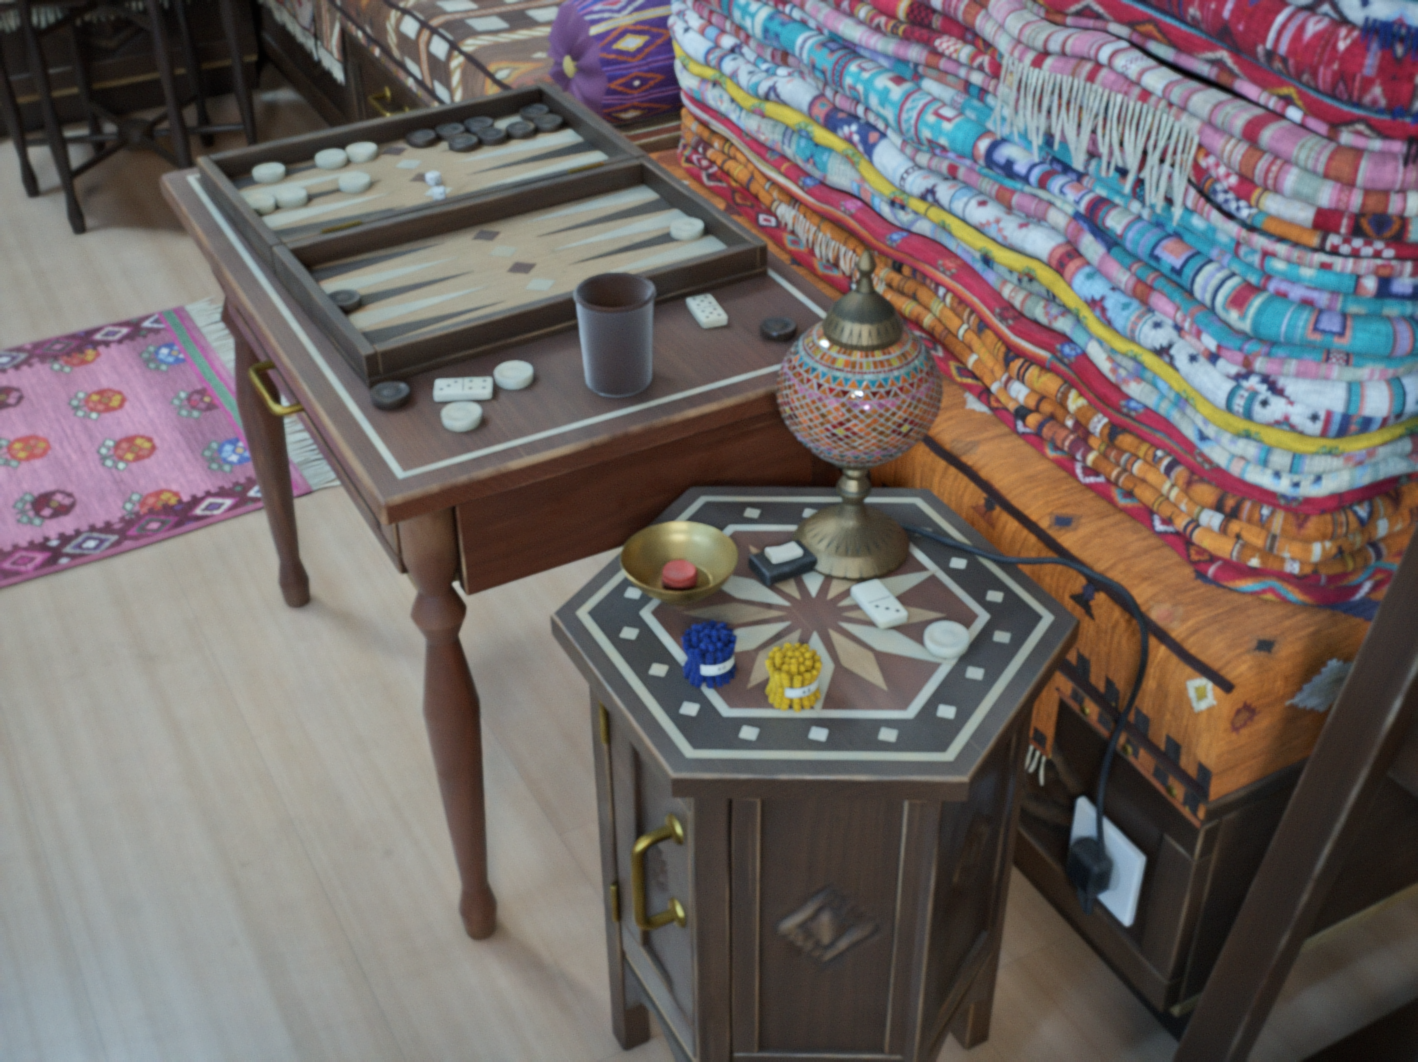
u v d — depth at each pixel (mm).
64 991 1623
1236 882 1421
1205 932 1441
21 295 2771
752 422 1482
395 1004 1607
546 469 1359
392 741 1901
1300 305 1226
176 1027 1587
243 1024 1589
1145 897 1461
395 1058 1557
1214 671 1294
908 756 1153
